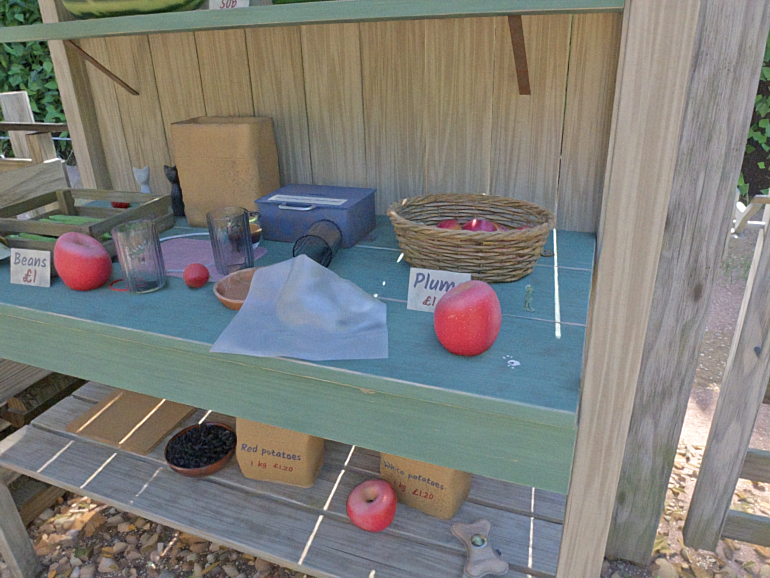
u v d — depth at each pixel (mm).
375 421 672
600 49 923
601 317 534
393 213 886
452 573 929
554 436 588
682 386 1115
